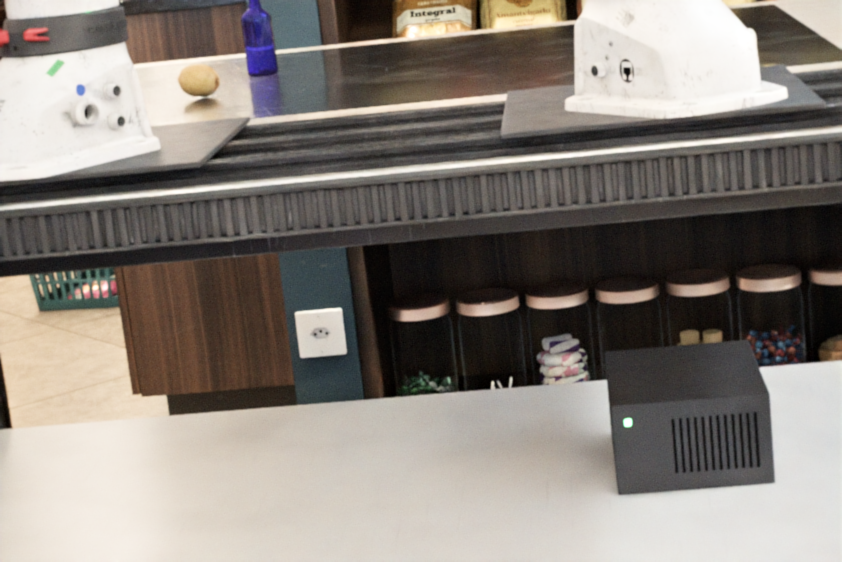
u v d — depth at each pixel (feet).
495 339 12.064
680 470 7.993
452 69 7.898
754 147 5.272
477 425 9.253
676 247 11.831
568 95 6.034
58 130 5.607
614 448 7.994
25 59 5.692
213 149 5.698
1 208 5.578
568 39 8.616
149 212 5.447
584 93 5.738
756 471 7.970
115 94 5.730
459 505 8.133
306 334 10.606
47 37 5.675
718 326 11.935
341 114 6.843
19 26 5.692
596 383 9.752
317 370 10.684
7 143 5.561
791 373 9.552
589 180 5.342
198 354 12.229
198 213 5.437
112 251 5.620
